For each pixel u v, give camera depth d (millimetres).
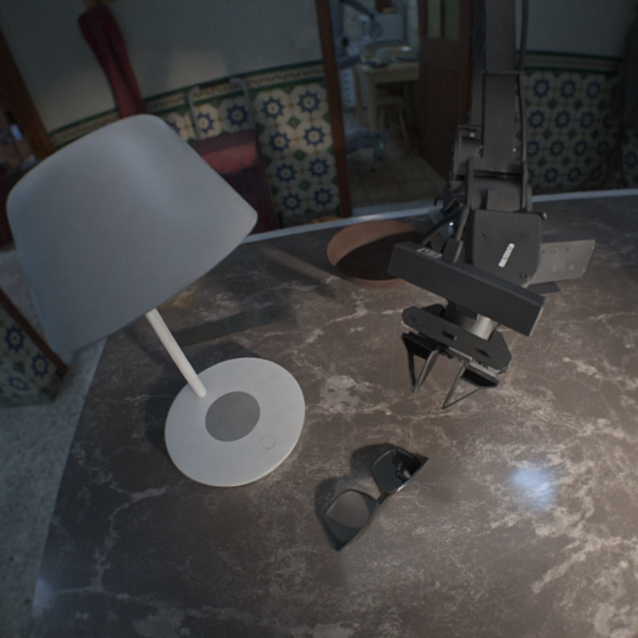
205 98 1745
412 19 2799
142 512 386
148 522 377
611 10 1425
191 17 1439
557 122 1938
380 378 487
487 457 389
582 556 293
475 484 370
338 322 569
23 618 878
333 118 1889
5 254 2938
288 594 315
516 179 367
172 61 1579
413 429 429
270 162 2056
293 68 1686
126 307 197
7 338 1334
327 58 1652
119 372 550
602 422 389
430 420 434
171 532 368
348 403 467
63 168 176
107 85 1602
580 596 267
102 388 530
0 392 1494
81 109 1662
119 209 190
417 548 333
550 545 308
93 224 185
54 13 1283
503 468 377
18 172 2134
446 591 298
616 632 235
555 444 384
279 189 2188
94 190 183
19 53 1369
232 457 412
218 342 570
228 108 1801
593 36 1543
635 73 1311
